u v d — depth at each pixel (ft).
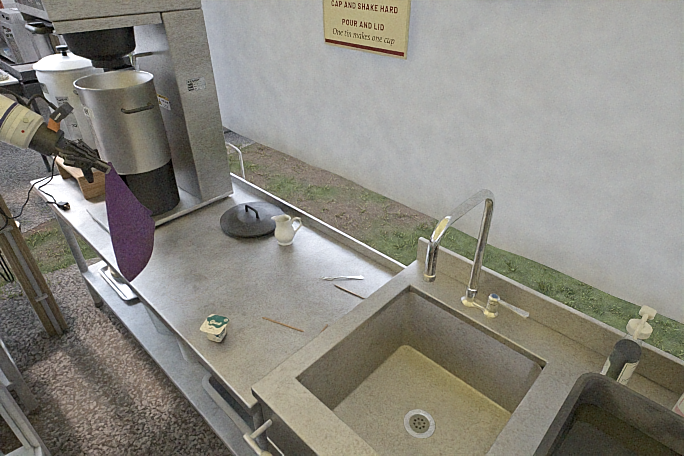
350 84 4.455
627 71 2.758
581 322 3.410
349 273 4.748
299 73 4.902
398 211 10.718
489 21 3.235
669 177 2.842
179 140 5.587
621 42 2.715
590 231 3.324
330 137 4.995
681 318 3.153
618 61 2.765
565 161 3.237
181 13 4.743
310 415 2.966
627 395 2.564
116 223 3.940
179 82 5.008
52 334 7.357
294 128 5.356
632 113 2.838
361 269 4.806
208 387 5.056
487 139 3.598
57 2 3.937
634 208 3.055
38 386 6.534
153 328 6.403
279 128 5.593
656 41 2.602
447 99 3.726
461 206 2.942
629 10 2.629
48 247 9.508
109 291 7.088
